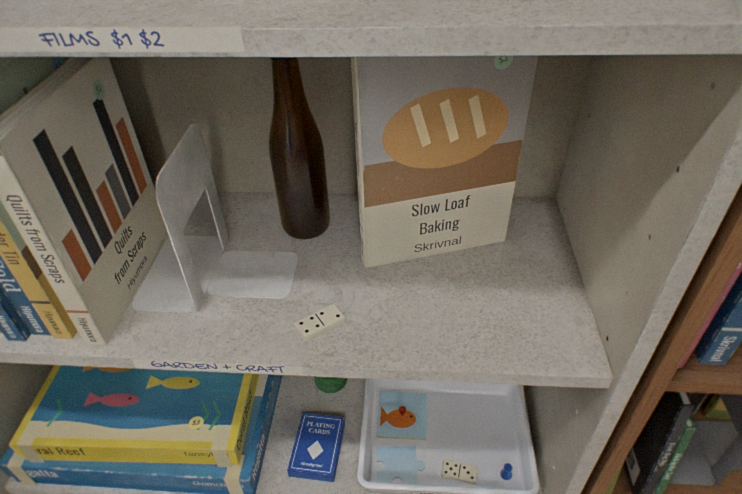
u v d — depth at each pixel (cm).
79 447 70.2
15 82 46.0
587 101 59.4
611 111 52.2
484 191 58.8
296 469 75.4
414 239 60.8
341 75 62.0
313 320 55.1
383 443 79.5
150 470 72.0
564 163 67.5
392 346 53.3
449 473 75.0
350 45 31.0
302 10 32.9
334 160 69.7
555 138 65.3
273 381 82.3
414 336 54.2
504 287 58.9
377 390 86.4
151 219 63.1
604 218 53.3
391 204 56.8
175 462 72.5
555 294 57.9
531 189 70.4
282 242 65.8
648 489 67.9
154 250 64.1
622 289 48.4
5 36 32.1
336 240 65.8
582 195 60.3
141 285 60.8
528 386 83.8
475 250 63.6
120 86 64.9
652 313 42.6
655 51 30.0
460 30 30.0
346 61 60.8
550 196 71.0
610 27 29.4
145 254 61.9
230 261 63.2
